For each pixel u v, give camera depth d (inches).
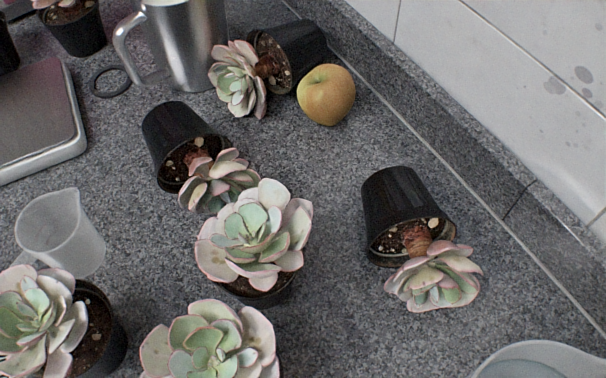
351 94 21.75
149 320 18.14
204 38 21.78
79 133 22.09
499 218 19.99
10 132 21.94
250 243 15.14
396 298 18.39
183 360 12.56
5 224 20.62
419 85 20.67
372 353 17.26
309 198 21.00
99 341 15.20
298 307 18.32
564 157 16.51
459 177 21.19
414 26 20.59
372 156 22.14
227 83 23.05
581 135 15.35
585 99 14.58
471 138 19.20
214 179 18.98
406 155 22.12
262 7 28.39
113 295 18.72
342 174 21.64
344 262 19.30
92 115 24.04
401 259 19.17
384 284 18.73
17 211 20.98
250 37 23.53
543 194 17.41
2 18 24.99
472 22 17.38
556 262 17.97
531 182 17.76
